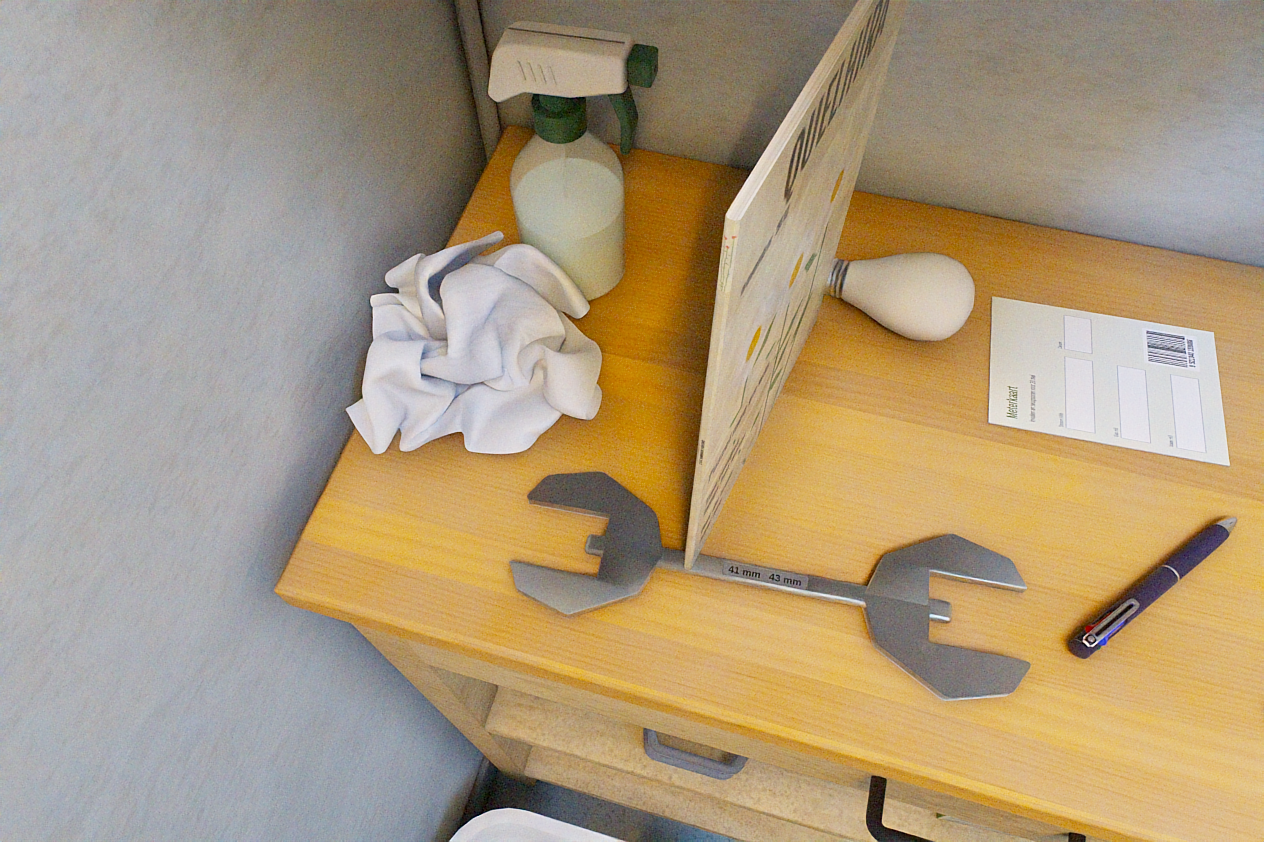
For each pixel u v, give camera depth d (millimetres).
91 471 375
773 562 513
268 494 518
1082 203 616
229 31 394
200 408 437
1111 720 466
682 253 630
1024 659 483
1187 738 461
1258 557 510
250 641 538
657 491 536
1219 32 492
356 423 548
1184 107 535
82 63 323
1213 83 518
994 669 472
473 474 544
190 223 399
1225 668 479
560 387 523
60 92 316
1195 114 537
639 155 679
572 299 563
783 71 591
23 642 360
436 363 515
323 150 490
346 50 489
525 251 547
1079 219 628
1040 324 593
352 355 580
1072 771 454
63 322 342
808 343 589
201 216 405
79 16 317
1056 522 523
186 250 400
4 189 304
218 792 543
